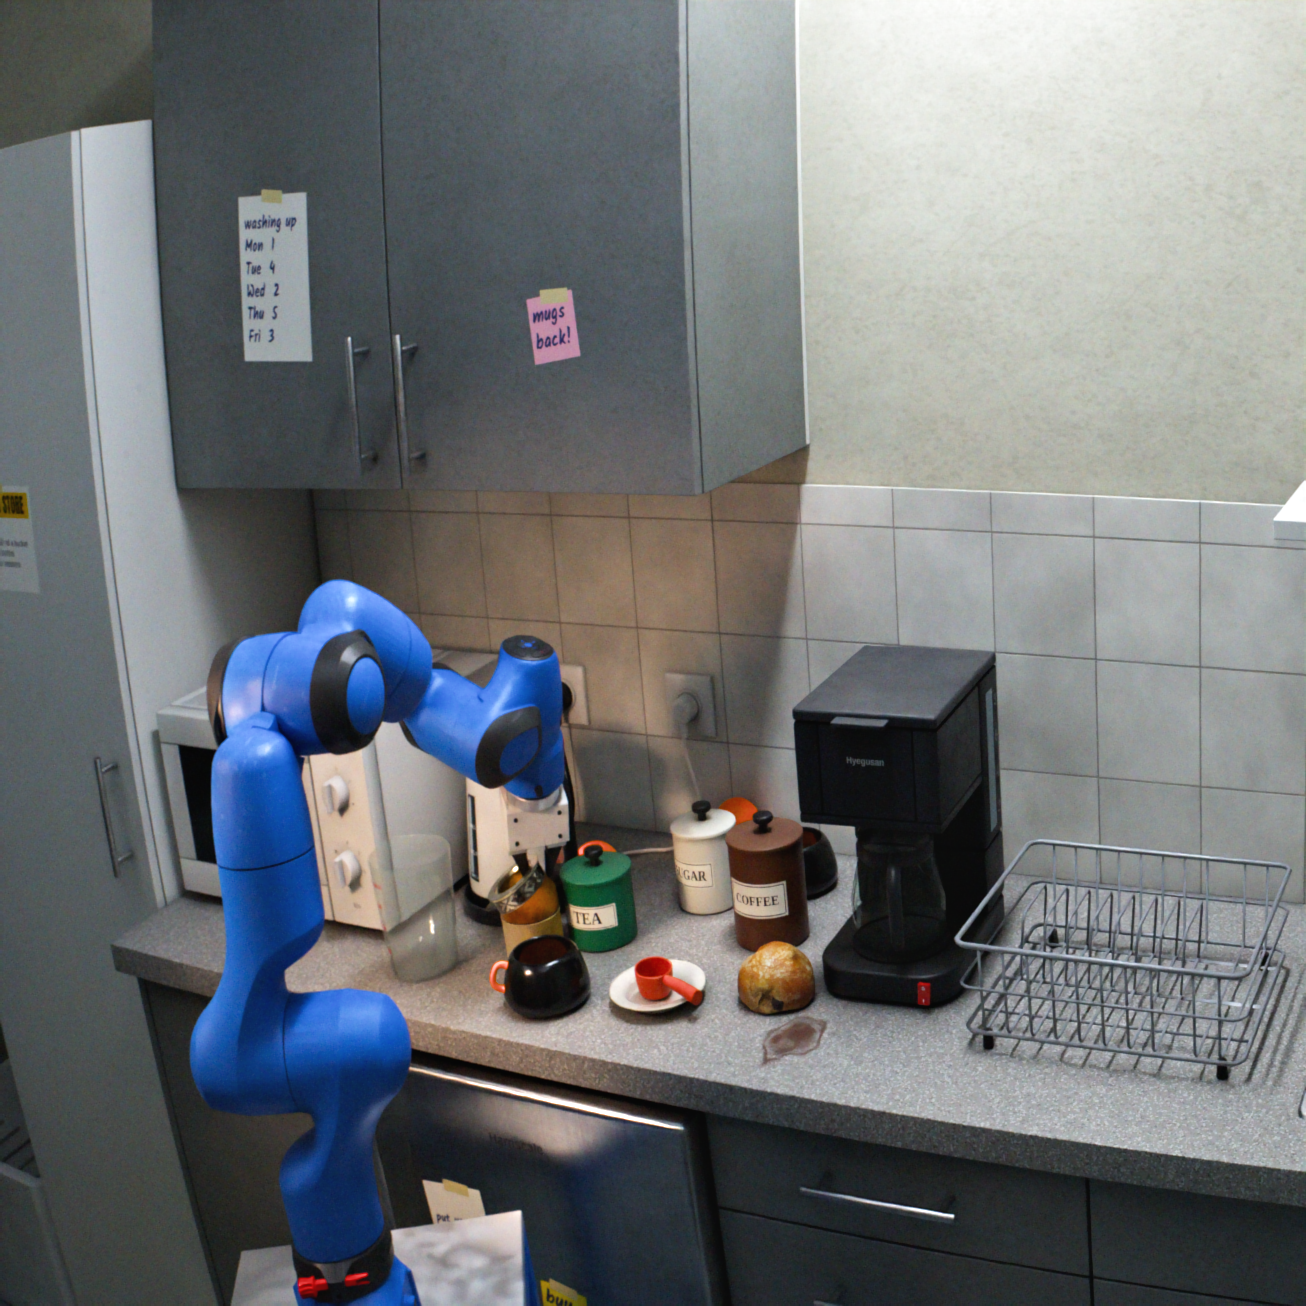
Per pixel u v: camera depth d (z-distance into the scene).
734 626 2.393
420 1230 1.835
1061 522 2.254
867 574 2.330
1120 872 2.373
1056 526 2.257
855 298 2.235
